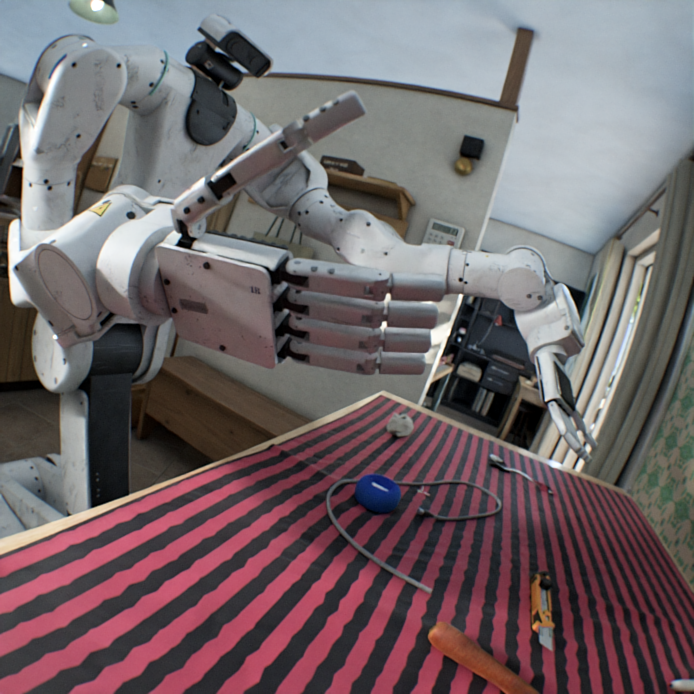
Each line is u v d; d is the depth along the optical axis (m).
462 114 1.639
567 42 1.451
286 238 1.978
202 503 0.456
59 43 0.372
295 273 0.223
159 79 0.473
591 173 2.732
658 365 1.456
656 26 1.000
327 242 0.742
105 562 0.299
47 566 0.257
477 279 0.637
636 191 2.588
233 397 1.824
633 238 2.883
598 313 3.121
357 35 2.143
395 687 0.265
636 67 1.335
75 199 2.484
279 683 0.243
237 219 2.097
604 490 0.990
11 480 0.757
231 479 0.534
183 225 0.231
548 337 0.594
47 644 0.186
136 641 0.233
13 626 0.182
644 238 2.519
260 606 0.326
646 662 0.295
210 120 0.585
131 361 0.689
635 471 1.024
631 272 2.996
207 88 0.557
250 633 0.289
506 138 1.566
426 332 0.249
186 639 0.256
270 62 0.600
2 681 0.133
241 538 0.419
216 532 0.413
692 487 0.679
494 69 2.000
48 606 0.219
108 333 0.637
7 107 4.269
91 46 0.357
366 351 0.252
